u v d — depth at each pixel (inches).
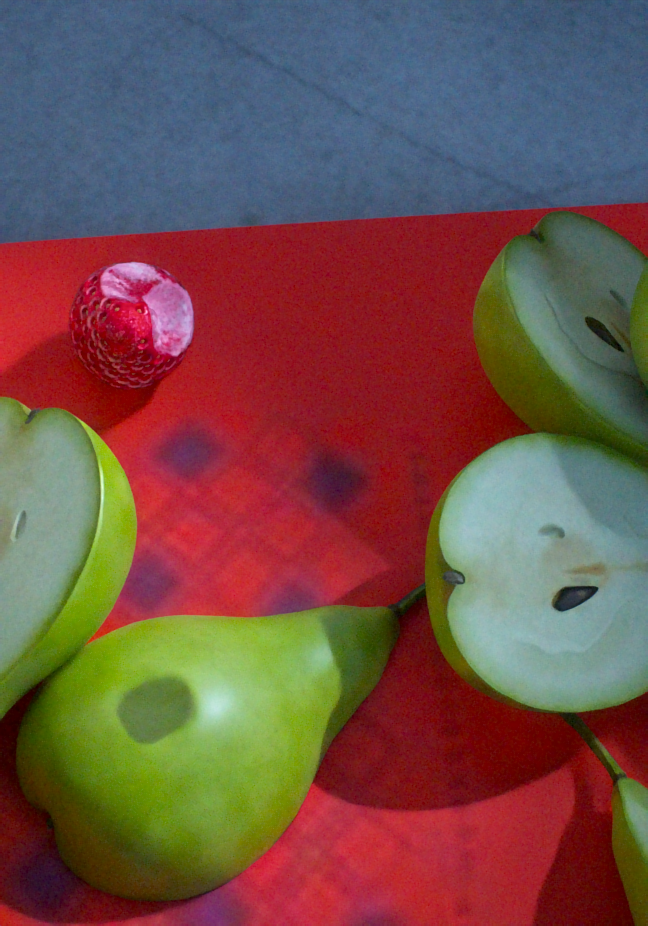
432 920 13.69
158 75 18.74
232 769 13.29
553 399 14.59
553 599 14.05
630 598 14.22
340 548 15.57
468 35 19.01
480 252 17.12
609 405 14.65
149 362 15.38
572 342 14.81
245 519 15.68
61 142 18.30
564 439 14.47
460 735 14.64
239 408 16.19
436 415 16.25
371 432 16.13
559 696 13.70
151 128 18.39
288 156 18.20
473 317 15.36
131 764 13.09
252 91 18.63
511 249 14.97
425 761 14.49
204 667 13.58
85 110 18.51
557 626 13.89
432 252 17.09
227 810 13.30
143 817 13.08
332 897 13.77
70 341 16.45
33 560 13.67
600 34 19.02
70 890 13.77
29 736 13.73
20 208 17.88
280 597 15.31
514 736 14.66
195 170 18.11
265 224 17.78
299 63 18.82
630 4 19.23
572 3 19.24
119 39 18.99
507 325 14.62
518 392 14.89
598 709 13.79
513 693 13.55
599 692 13.85
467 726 14.69
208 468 15.90
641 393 15.03
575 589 14.09
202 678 13.49
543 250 15.26
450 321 16.73
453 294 16.87
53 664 13.72
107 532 13.51
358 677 14.50
